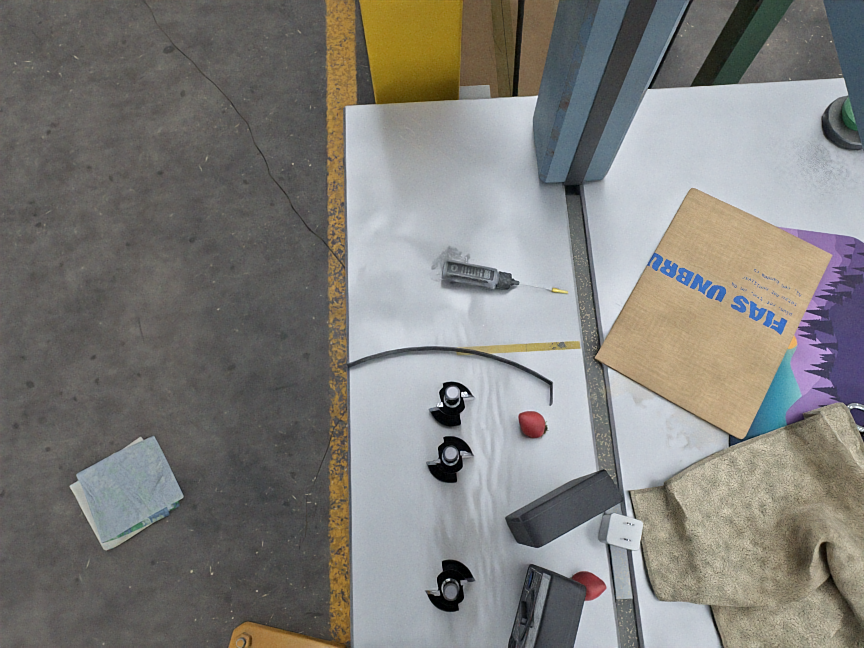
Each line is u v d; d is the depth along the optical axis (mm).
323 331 1475
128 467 1382
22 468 1398
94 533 1358
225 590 1322
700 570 548
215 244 1540
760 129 698
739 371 616
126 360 1463
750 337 625
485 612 566
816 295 640
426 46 701
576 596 448
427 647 559
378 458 605
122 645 1296
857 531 549
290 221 1555
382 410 618
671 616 563
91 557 1344
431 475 600
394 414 616
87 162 1608
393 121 707
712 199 670
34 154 1617
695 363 621
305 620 1304
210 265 1525
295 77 1670
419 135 702
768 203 673
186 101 1654
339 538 1347
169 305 1499
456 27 676
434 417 605
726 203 668
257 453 1399
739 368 616
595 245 662
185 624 1305
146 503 1361
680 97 710
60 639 1301
